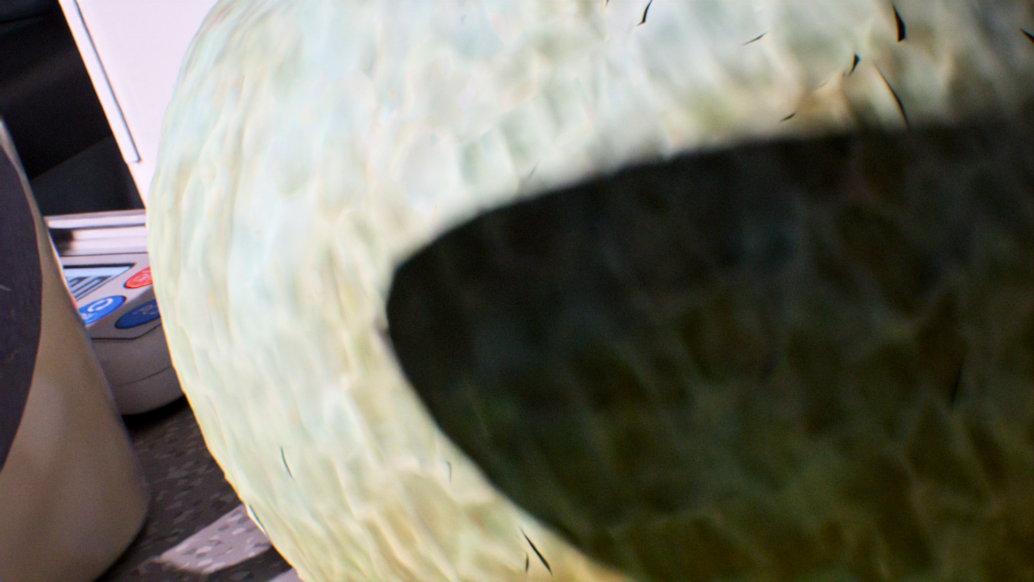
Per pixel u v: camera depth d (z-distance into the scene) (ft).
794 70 0.344
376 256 0.368
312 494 0.400
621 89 0.350
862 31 0.344
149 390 1.471
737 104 0.346
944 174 0.345
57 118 2.119
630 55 0.351
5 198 0.320
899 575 0.367
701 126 0.347
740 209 0.347
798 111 0.345
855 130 0.343
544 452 0.364
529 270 0.357
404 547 0.389
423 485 0.379
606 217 0.351
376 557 0.396
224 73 0.404
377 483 0.384
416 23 0.369
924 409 0.354
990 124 0.344
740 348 0.352
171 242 0.415
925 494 0.360
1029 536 0.365
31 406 1.228
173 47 1.101
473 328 0.362
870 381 0.352
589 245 0.353
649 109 0.349
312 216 0.375
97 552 1.257
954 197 0.345
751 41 0.346
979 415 0.354
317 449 0.390
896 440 0.356
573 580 0.376
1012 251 0.347
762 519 0.362
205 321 0.406
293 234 0.379
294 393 0.389
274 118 0.387
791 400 0.353
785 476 0.358
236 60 0.402
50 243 1.287
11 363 0.321
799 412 0.354
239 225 0.390
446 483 0.375
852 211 0.345
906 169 0.344
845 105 0.344
